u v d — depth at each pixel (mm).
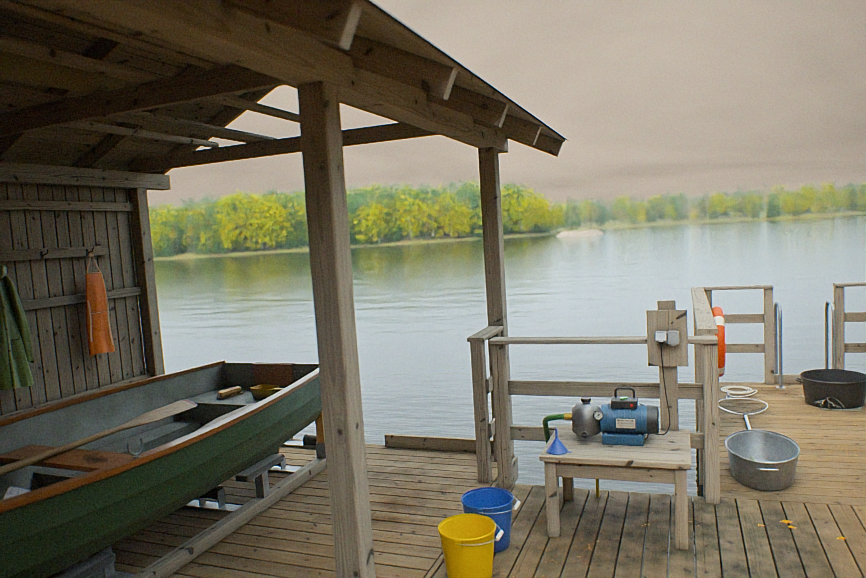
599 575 3062
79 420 3970
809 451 4457
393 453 5026
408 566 3267
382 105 2908
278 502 4190
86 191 5340
